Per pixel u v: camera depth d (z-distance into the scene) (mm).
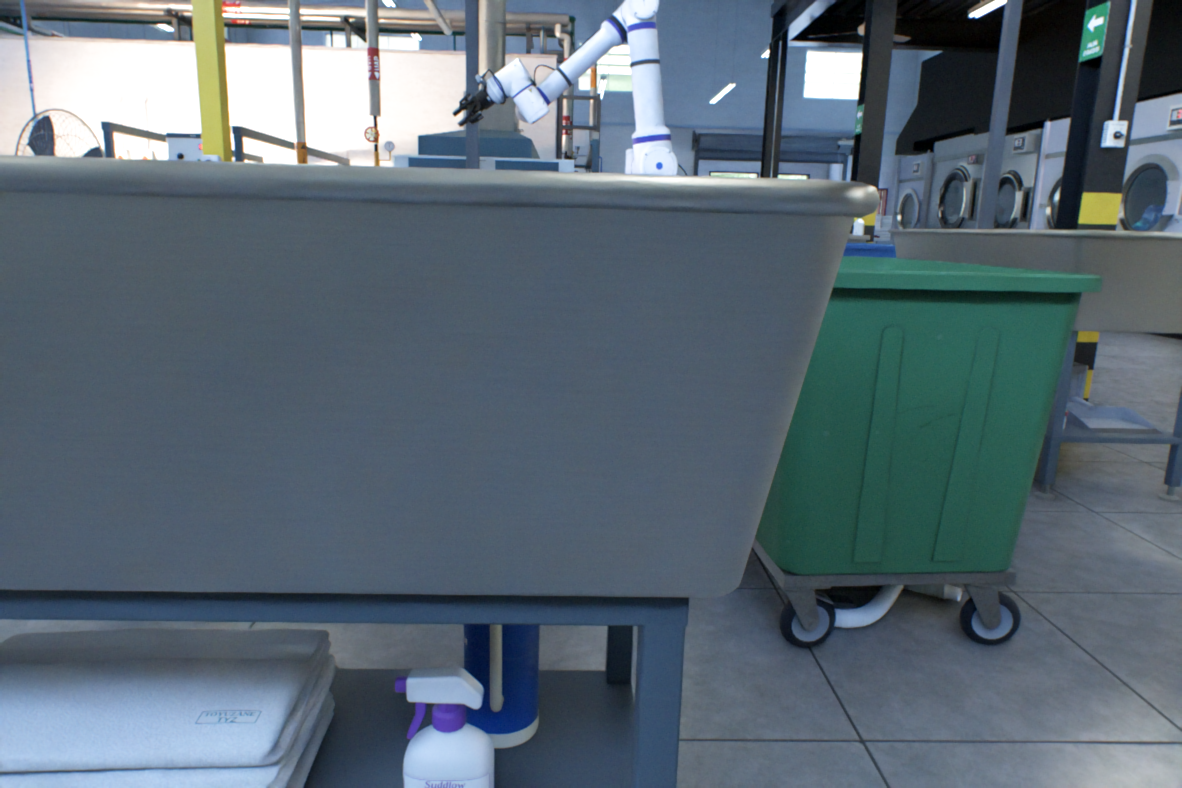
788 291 534
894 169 19901
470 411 560
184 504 582
